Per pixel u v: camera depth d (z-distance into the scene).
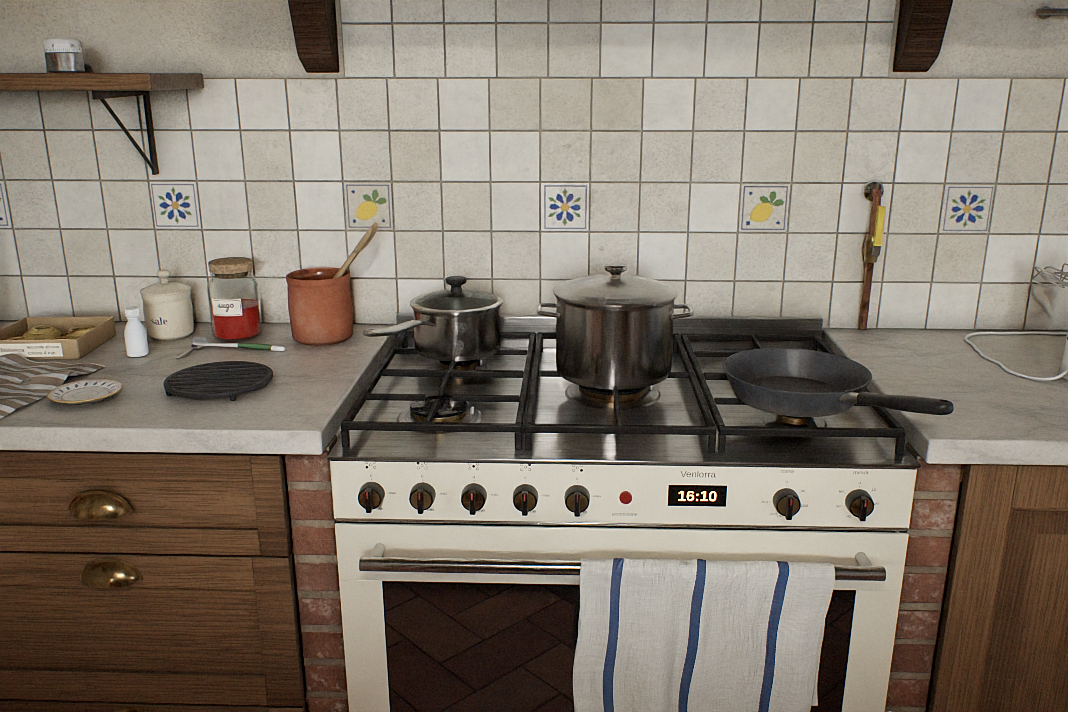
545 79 1.788
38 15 1.797
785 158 1.816
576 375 1.566
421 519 1.421
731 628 1.388
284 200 1.879
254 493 1.424
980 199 1.826
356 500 1.416
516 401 1.522
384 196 1.869
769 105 1.787
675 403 1.606
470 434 1.469
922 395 1.522
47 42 1.622
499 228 1.880
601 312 1.509
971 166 1.808
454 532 1.420
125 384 1.578
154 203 1.891
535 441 1.441
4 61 1.826
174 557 1.464
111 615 1.511
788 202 1.843
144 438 1.385
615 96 1.792
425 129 1.825
